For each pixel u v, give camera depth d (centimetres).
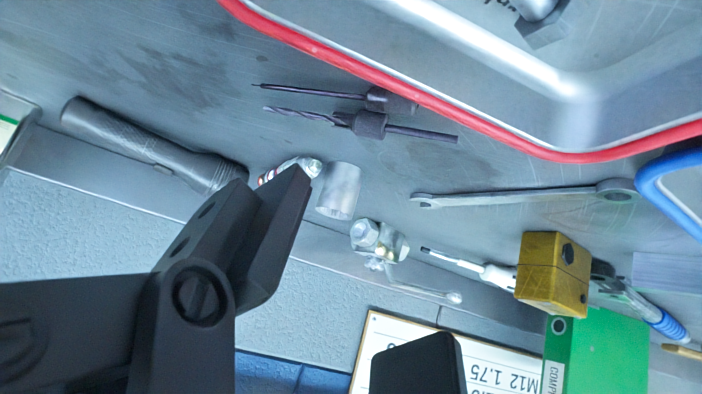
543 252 33.6
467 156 25.0
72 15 21.1
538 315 72.9
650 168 14.3
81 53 25.1
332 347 57.5
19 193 44.8
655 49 12.1
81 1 19.7
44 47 25.7
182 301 5.1
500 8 12.3
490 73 14.1
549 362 59.8
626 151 13.5
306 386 55.1
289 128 28.0
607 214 27.7
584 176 23.4
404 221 43.6
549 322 62.4
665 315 49.6
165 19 19.3
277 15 12.0
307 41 12.5
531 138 14.7
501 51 13.8
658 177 14.6
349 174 31.1
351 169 31.2
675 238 28.6
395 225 46.3
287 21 12.1
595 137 14.2
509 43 13.6
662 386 88.9
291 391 54.0
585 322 59.4
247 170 39.1
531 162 23.5
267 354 53.9
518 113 14.5
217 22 18.5
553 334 60.9
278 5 12.0
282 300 55.6
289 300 56.0
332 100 22.7
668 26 11.3
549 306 33.7
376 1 12.8
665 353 87.6
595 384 57.9
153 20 19.7
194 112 29.6
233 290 6.1
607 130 13.9
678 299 44.9
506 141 14.9
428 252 47.5
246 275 5.9
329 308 58.3
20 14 22.5
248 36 18.9
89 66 26.6
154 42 21.6
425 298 63.0
